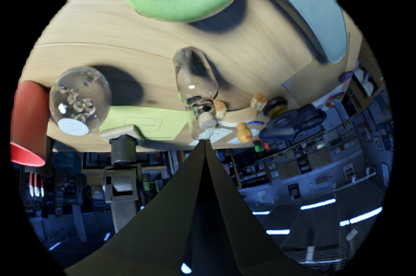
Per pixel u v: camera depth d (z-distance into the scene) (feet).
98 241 11.188
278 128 1.375
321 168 11.768
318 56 0.446
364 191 4.677
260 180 20.140
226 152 8.848
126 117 0.661
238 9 0.256
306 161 13.866
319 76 0.641
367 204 3.093
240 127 0.804
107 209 19.183
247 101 0.857
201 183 0.164
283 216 12.279
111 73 0.374
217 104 0.742
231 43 0.398
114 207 0.492
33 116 0.165
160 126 0.880
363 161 6.492
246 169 22.781
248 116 0.830
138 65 0.395
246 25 0.320
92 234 13.481
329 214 6.633
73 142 0.679
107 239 12.774
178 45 0.369
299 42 0.376
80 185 10.818
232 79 0.612
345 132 9.048
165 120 0.824
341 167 9.330
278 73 0.604
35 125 0.177
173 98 0.652
